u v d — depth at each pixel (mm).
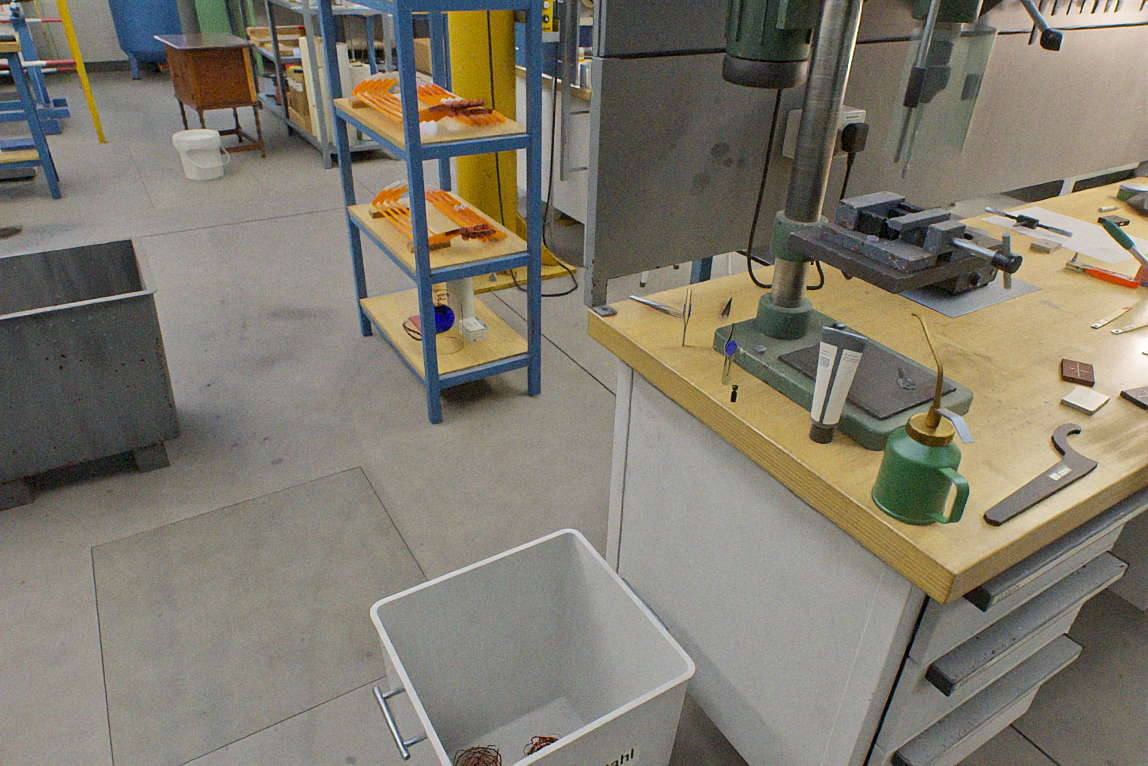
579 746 1073
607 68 1080
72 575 1875
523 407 2578
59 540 1977
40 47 7237
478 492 2189
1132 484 948
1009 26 1496
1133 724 1601
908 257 882
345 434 2415
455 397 2619
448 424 2479
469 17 2984
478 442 2398
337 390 2637
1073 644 1228
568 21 3048
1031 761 1523
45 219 3988
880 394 997
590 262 1236
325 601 1826
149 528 2024
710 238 1337
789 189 1056
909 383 1019
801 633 1078
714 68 1176
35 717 1545
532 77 2106
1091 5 1603
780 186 1368
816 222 1058
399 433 2428
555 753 1047
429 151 2055
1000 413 1034
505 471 2276
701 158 1244
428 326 2296
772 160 1329
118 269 2289
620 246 1240
